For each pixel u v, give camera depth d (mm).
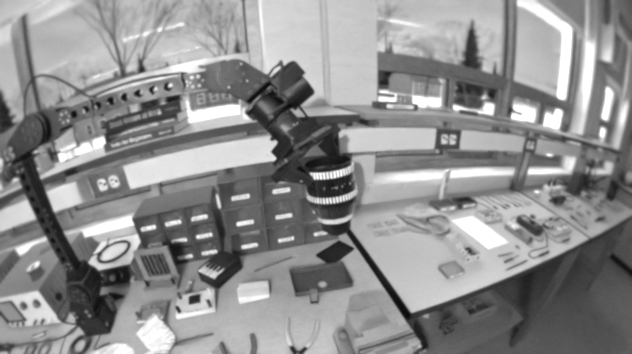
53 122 313
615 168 1548
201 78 357
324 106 815
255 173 738
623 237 1581
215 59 772
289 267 793
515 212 1007
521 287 1746
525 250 769
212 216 809
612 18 514
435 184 1111
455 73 952
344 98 842
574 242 777
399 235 898
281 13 630
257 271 786
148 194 1003
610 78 974
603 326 1204
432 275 717
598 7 542
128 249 774
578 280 1673
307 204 932
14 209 523
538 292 1665
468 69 944
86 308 526
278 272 777
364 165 1011
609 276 1609
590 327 1246
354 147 705
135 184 618
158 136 579
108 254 763
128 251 769
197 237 799
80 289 493
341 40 716
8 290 518
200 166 641
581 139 857
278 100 409
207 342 580
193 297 673
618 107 1208
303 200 961
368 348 436
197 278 773
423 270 738
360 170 1020
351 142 695
